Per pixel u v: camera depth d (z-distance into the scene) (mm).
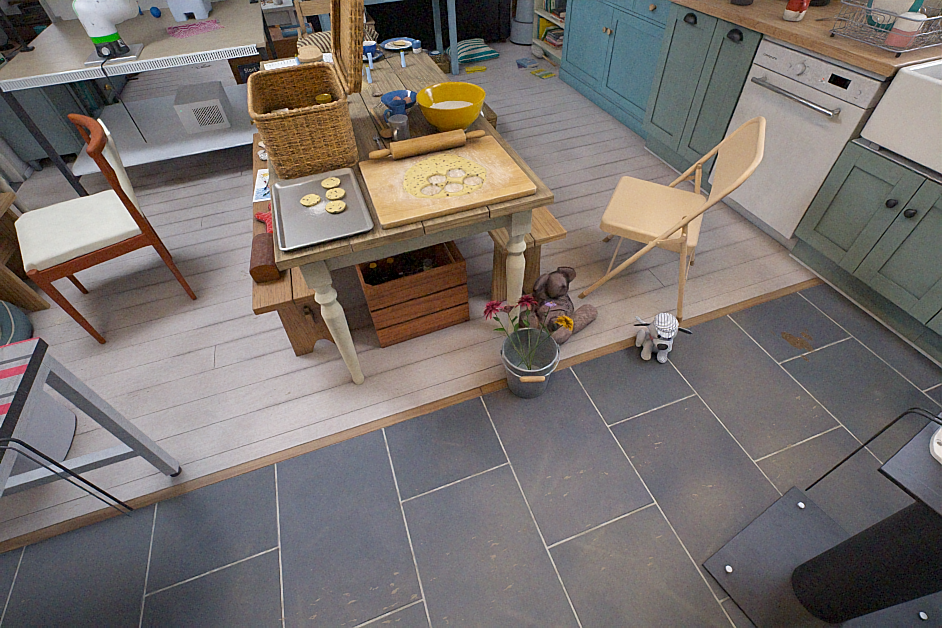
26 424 1022
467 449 1631
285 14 4007
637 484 1519
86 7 2261
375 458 1622
